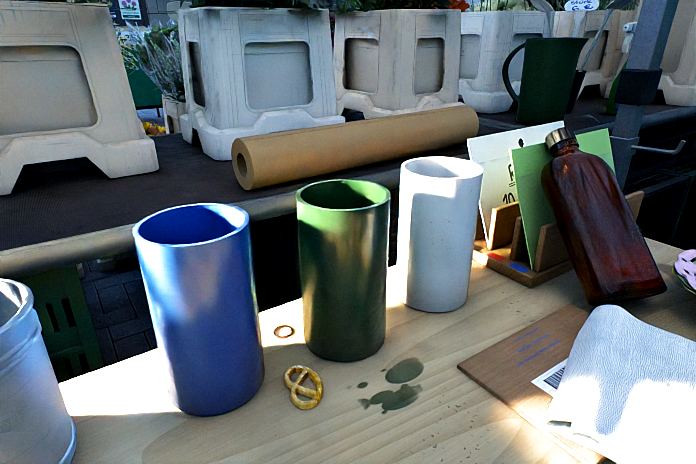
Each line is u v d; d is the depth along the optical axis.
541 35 1.323
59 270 0.578
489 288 0.545
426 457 0.333
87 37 0.694
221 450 0.341
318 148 0.712
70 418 0.353
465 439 0.348
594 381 0.370
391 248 0.921
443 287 0.484
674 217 1.630
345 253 0.377
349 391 0.393
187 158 0.879
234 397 0.369
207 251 0.311
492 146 0.618
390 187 0.788
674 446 0.332
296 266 0.820
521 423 0.361
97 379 0.411
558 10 1.456
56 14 0.666
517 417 0.367
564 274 0.575
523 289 0.543
